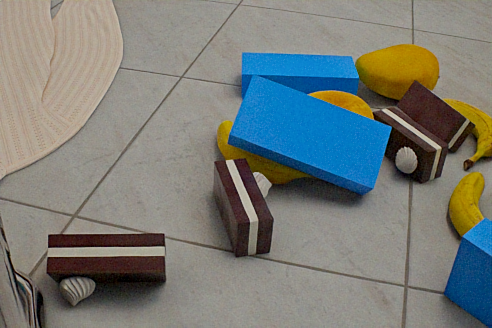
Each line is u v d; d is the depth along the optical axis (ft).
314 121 2.482
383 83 3.169
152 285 2.090
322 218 2.425
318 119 2.486
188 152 2.807
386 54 3.207
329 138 2.467
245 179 2.348
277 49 3.836
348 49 3.879
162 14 4.314
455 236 2.338
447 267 2.187
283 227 2.373
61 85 3.314
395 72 3.140
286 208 2.475
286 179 2.585
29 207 2.430
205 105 3.189
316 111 2.495
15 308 1.152
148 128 2.978
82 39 3.851
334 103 2.698
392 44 3.984
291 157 2.434
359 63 3.248
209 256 2.224
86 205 2.455
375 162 2.451
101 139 2.882
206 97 3.264
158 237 1.998
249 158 2.592
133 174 2.648
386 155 2.809
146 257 1.968
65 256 1.950
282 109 2.488
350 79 3.180
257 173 2.437
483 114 2.955
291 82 3.202
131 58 3.665
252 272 2.158
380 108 3.219
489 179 2.678
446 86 3.478
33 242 2.252
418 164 2.618
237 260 2.209
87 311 1.975
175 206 2.468
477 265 1.897
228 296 2.056
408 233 2.353
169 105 3.179
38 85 3.270
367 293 2.076
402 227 2.384
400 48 3.239
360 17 4.398
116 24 4.097
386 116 2.800
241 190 2.288
